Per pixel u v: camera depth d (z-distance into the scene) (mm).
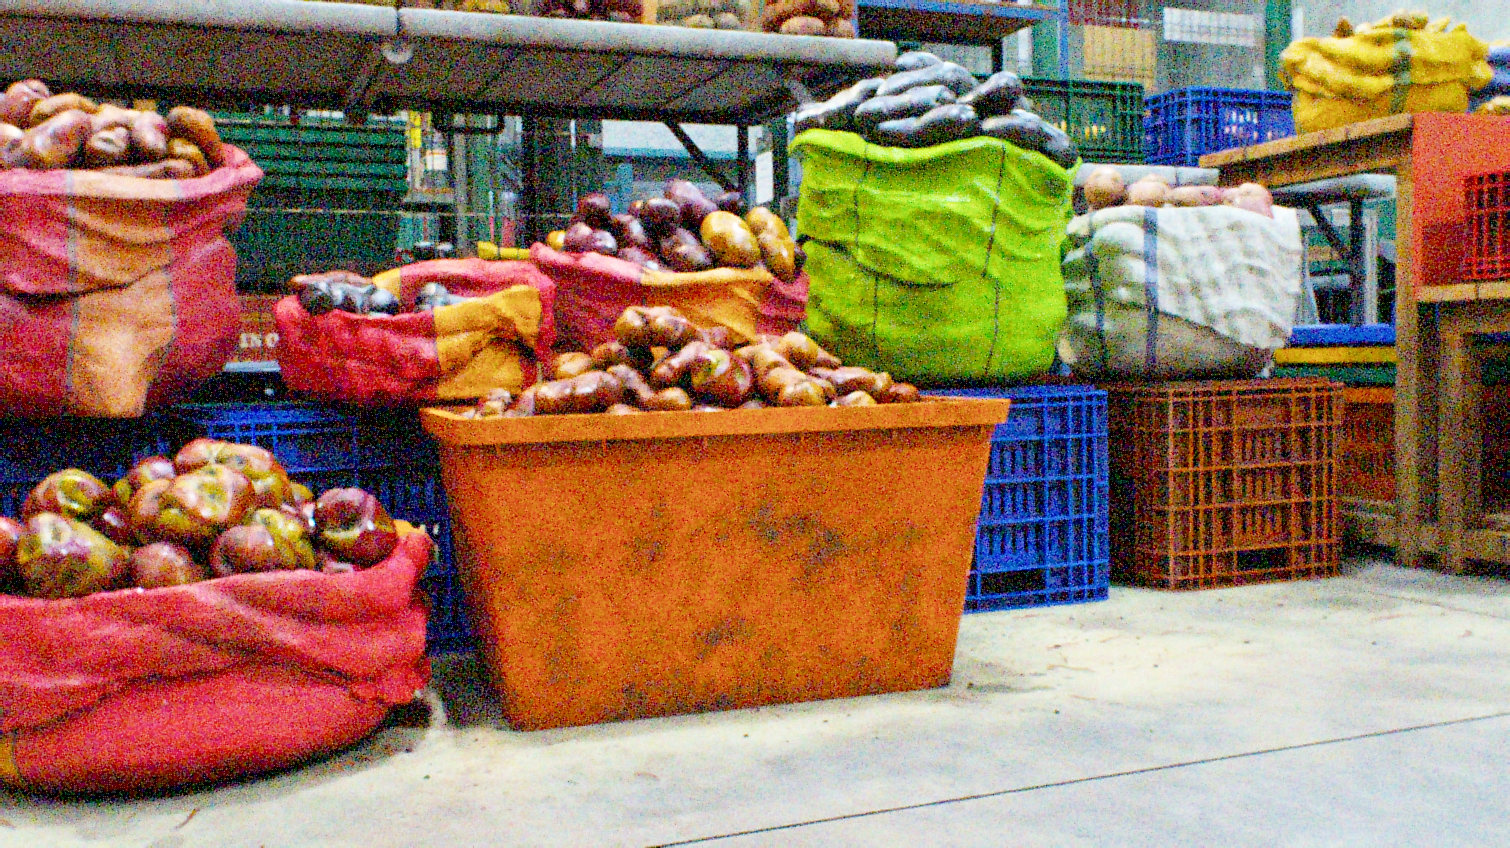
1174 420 2116
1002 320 1955
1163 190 2337
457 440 1336
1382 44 2394
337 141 3315
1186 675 1583
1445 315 2213
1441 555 2239
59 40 2316
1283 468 2192
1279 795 1155
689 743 1349
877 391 1604
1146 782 1197
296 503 1526
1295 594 2073
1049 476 2031
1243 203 2219
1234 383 2155
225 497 1249
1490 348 2408
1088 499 2057
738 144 3122
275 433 1673
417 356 1643
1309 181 2500
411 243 7905
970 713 1438
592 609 1401
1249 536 2173
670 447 1398
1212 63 9365
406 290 1975
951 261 1940
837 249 2069
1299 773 1213
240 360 3173
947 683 1551
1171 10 5968
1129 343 2224
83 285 1519
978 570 1982
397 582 1329
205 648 1183
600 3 2398
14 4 2025
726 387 1470
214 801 1200
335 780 1253
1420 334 2270
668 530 1413
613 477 1384
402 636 1349
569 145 3486
